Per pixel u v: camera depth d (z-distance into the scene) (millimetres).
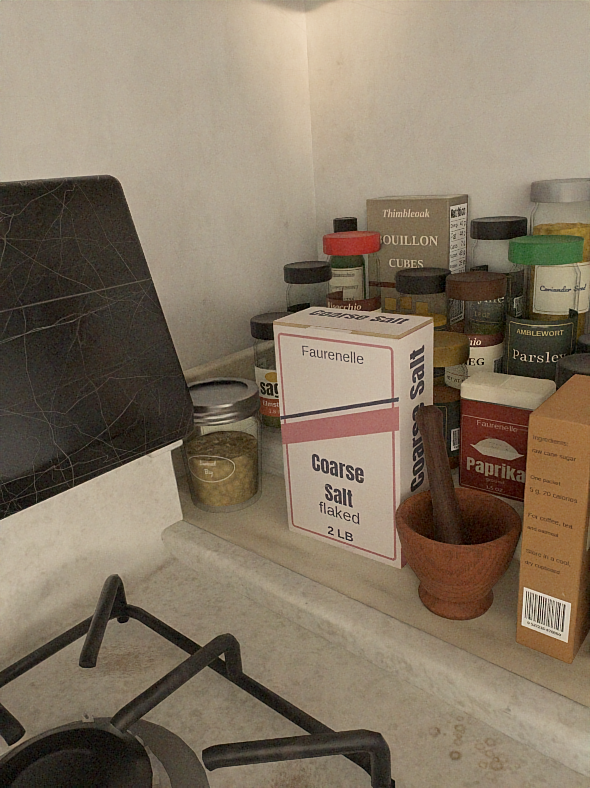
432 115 605
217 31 584
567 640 360
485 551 370
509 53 546
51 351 400
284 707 350
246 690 367
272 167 665
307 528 502
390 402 419
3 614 424
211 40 581
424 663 365
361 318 449
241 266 656
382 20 610
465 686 349
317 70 672
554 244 450
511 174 574
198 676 393
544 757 325
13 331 385
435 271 550
